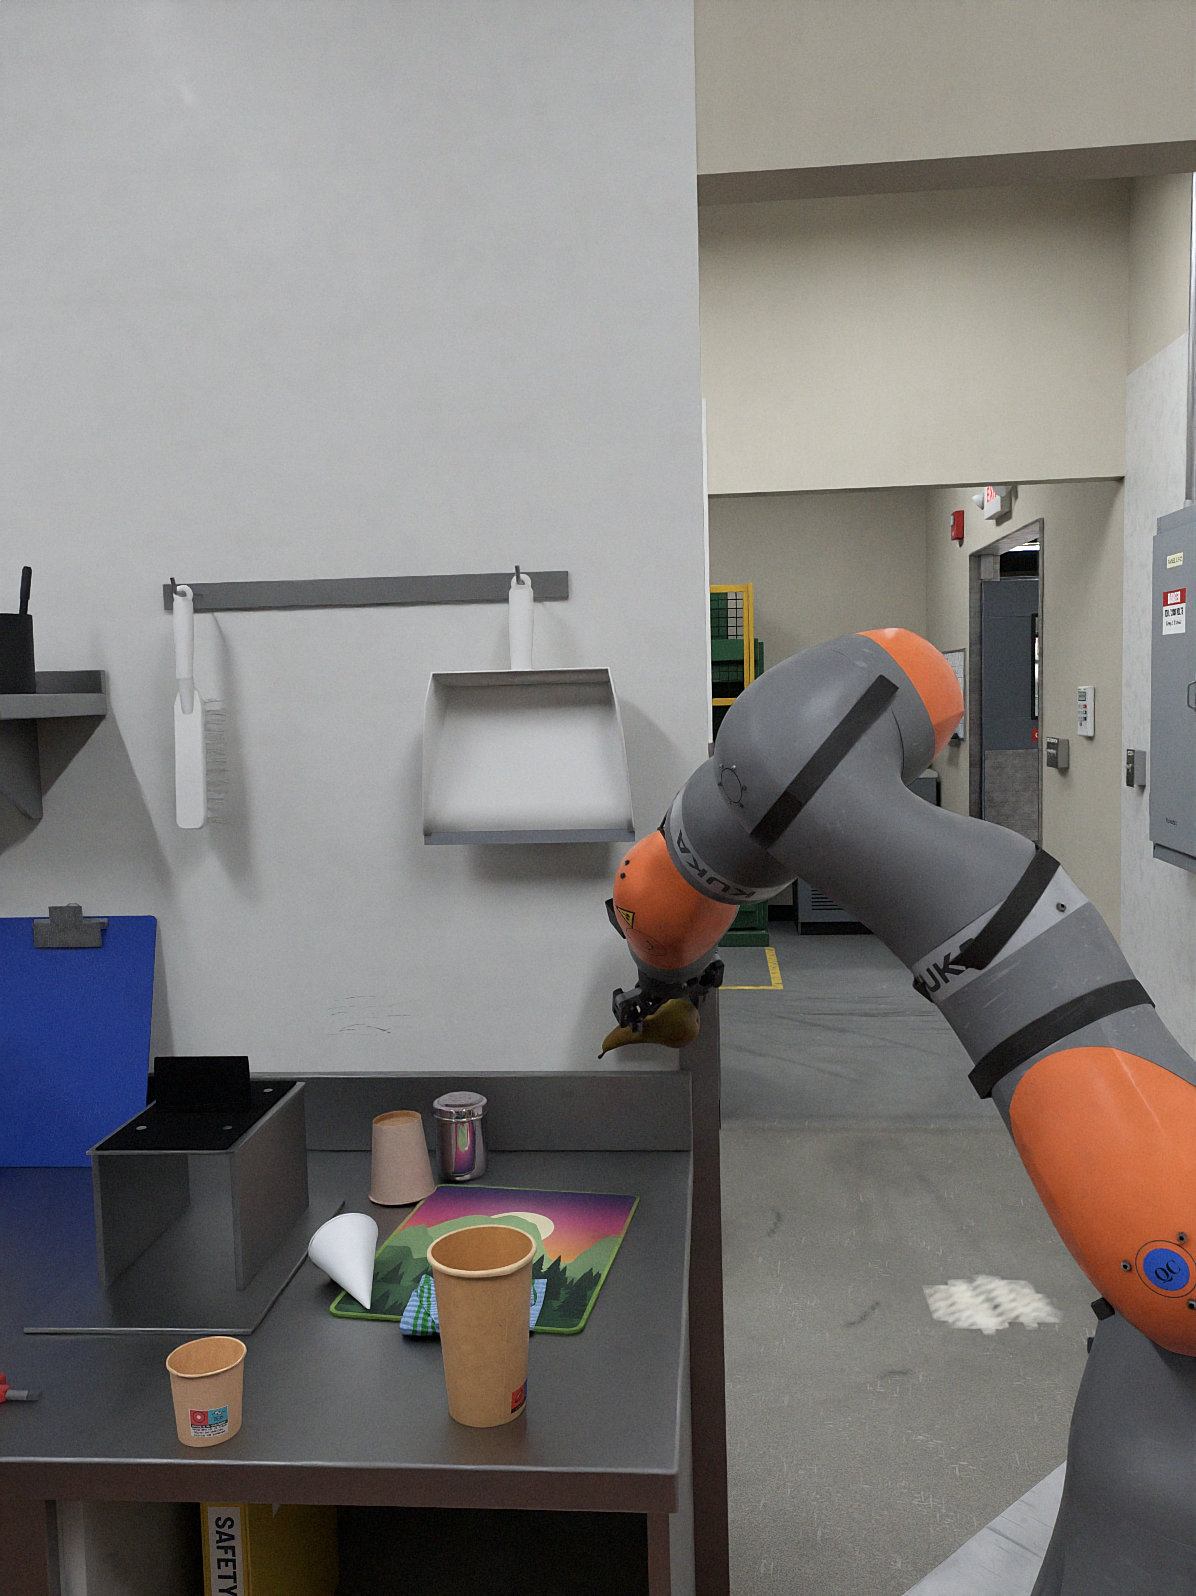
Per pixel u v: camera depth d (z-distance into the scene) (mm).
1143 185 3823
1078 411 4011
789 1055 5130
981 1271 3232
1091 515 4381
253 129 1585
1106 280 3970
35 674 1657
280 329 1604
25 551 1657
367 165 1577
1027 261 3984
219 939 1682
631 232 1558
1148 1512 861
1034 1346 2869
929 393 4043
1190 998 3545
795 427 4087
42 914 1700
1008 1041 887
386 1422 1045
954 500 6824
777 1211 3626
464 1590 1419
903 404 4053
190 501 1633
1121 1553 876
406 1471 988
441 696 1584
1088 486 4410
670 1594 1027
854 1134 4221
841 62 1523
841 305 4042
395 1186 1480
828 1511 2322
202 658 1650
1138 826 3946
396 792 1645
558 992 1650
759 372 4081
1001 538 5671
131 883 1686
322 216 1587
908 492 7732
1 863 1698
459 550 1610
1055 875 922
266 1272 1308
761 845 977
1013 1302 3068
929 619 7675
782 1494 2373
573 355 1577
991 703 6403
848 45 1521
